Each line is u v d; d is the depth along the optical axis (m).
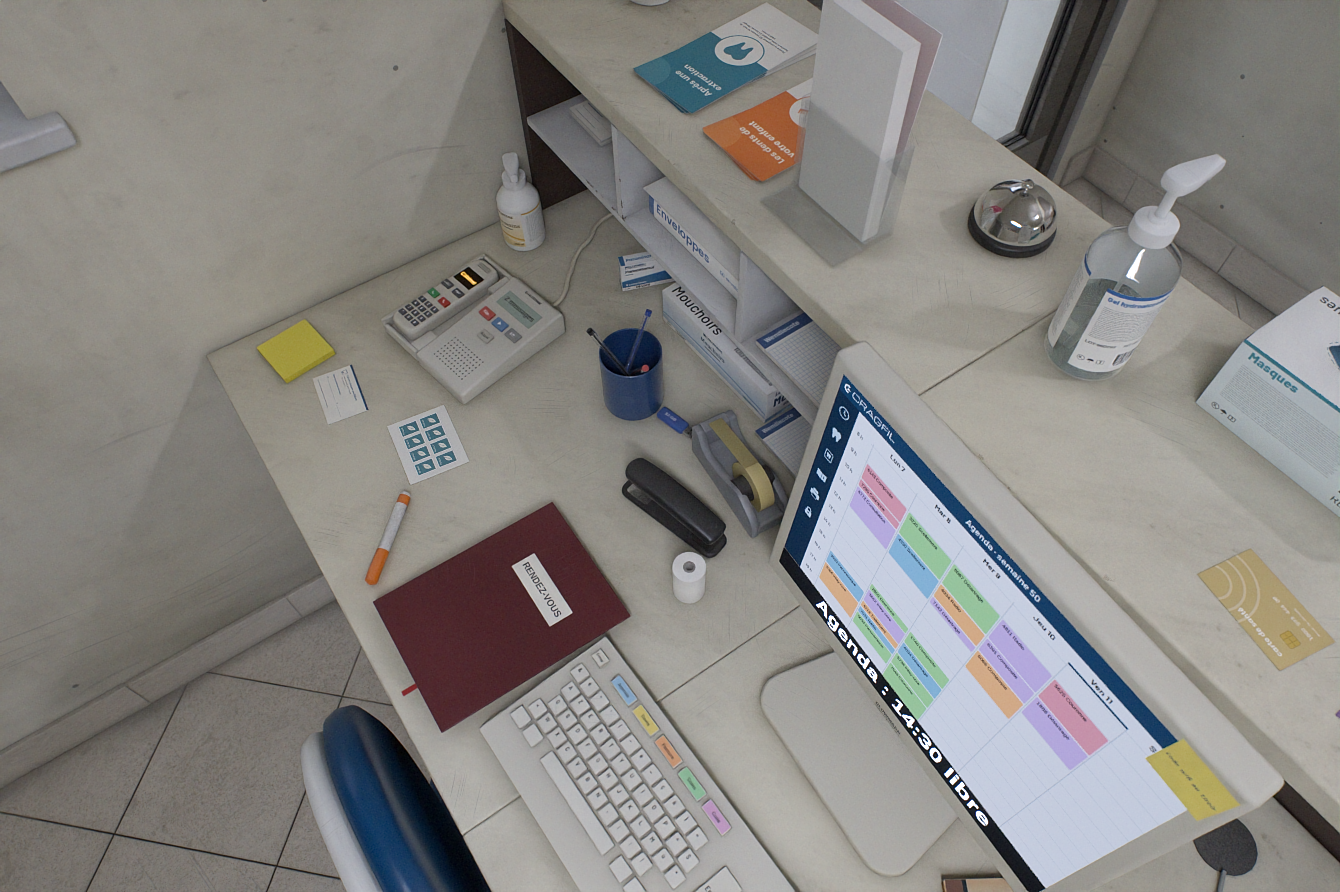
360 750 0.911
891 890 0.927
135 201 1.103
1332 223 2.089
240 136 1.121
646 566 1.122
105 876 1.624
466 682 1.021
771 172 0.995
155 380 1.293
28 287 1.101
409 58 1.178
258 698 1.793
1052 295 0.903
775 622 1.083
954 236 0.948
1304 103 2.017
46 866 1.634
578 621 1.059
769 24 1.142
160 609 1.629
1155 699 0.598
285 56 1.086
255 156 1.150
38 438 1.251
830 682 1.026
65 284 1.124
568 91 1.330
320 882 1.615
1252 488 0.783
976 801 0.837
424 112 1.244
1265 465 0.795
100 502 1.387
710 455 1.171
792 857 0.944
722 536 1.128
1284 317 0.770
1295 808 0.958
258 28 1.048
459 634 1.051
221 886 1.613
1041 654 0.677
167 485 1.439
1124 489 0.783
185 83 1.043
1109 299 0.763
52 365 1.188
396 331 1.297
